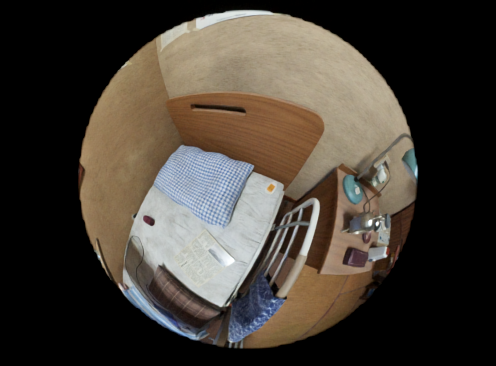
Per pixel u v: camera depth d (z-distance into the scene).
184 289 0.253
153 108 0.390
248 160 0.597
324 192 0.420
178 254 0.366
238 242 0.429
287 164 0.480
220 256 0.384
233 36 0.106
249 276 0.610
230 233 0.449
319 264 0.210
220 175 0.476
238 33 0.092
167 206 0.499
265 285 0.231
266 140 0.422
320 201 0.427
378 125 0.124
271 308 0.115
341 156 0.345
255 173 0.609
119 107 0.144
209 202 0.417
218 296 0.277
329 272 0.168
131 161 0.393
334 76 0.127
